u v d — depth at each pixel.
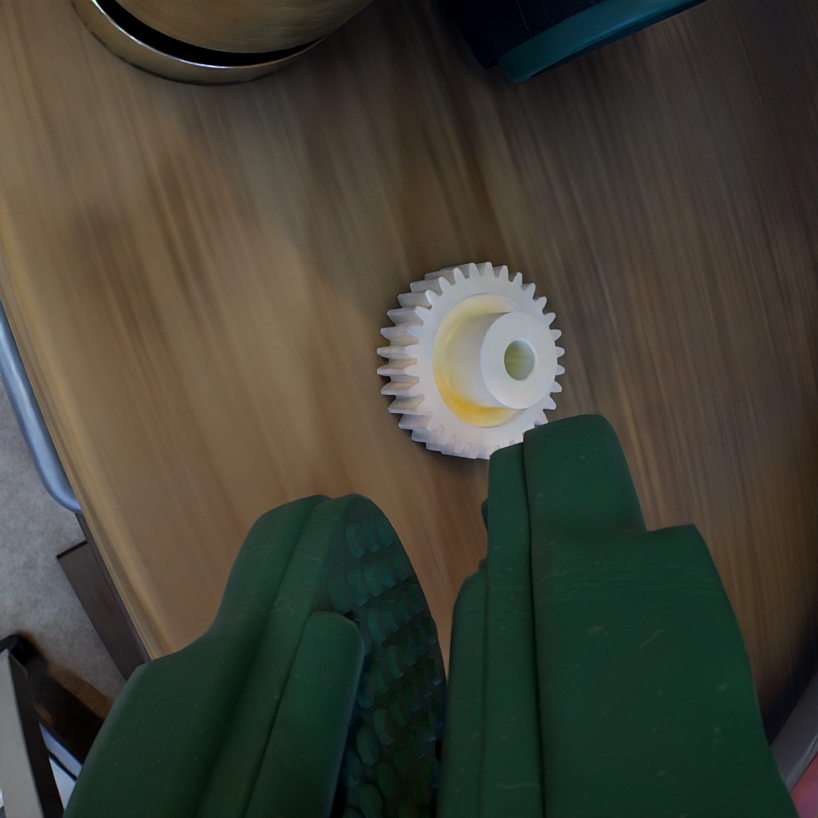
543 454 0.064
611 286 0.161
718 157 0.178
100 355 0.113
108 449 0.114
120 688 0.942
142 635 0.146
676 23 0.171
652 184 0.167
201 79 0.115
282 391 0.128
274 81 0.124
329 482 0.132
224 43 0.102
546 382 0.131
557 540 0.052
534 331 0.130
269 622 0.057
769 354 0.189
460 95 0.142
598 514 0.055
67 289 0.110
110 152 0.112
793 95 0.196
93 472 0.114
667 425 0.170
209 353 0.122
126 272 0.115
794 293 0.195
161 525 0.119
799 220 0.196
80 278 0.111
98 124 0.111
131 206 0.114
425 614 0.085
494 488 0.064
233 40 0.101
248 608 0.060
